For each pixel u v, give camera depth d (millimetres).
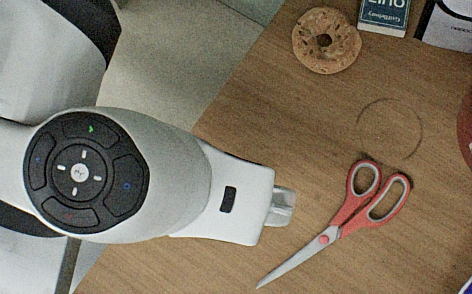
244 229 439
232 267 650
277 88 739
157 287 644
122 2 1648
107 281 649
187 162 377
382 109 718
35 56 364
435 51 745
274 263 649
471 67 732
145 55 1604
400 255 642
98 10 390
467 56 739
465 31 686
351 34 732
